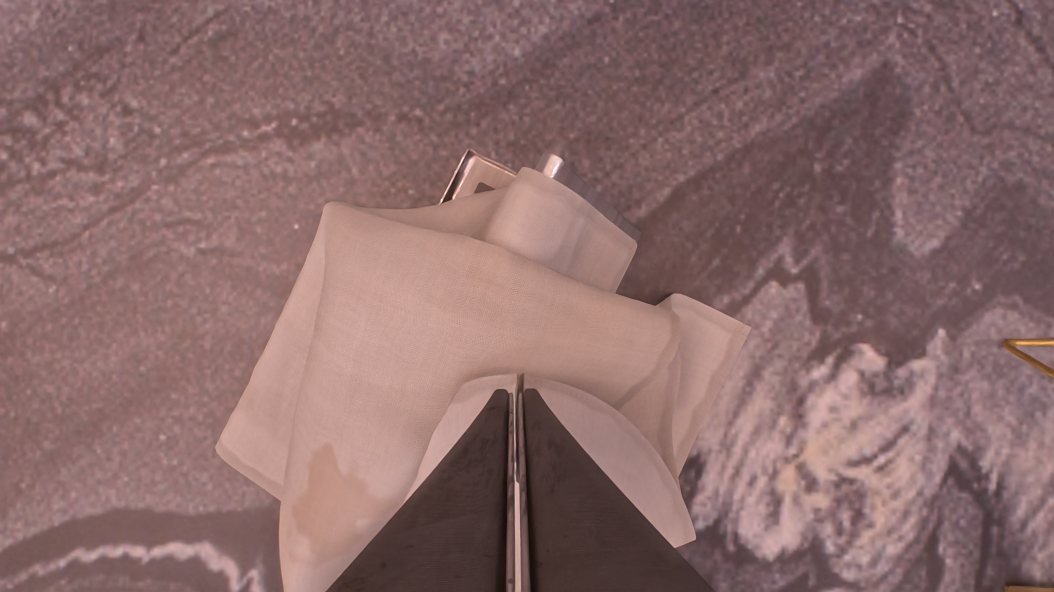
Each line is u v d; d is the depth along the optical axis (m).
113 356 0.248
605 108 0.244
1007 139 0.237
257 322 0.246
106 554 0.245
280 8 0.251
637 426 0.227
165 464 0.245
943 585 0.231
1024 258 0.235
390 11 0.249
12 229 0.251
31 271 0.250
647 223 0.241
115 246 0.249
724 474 0.236
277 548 0.242
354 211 0.200
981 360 0.234
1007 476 0.232
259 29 0.251
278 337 0.235
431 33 0.248
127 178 0.250
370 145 0.247
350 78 0.248
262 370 0.235
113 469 0.246
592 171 0.243
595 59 0.244
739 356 0.238
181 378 0.246
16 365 0.249
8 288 0.251
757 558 0.234
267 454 0.238
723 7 0.243
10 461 0.248
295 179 0.247
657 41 0.244
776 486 0.235
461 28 0.247
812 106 0.240
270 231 0.247
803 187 0.239
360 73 0.248
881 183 0.238
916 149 0.238
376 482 0.183
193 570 0.243
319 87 0.249
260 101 0.249
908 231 0.237
